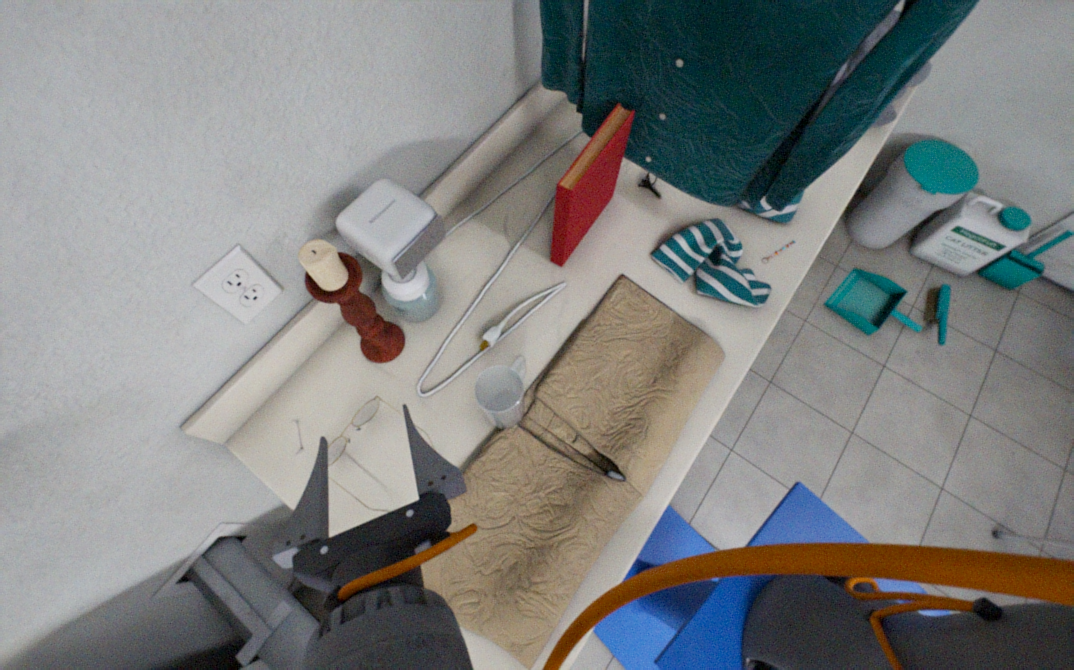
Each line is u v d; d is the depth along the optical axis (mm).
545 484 696
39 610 644
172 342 574
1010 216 1639
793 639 547
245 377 694
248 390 716
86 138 391
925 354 1735
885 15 463
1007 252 1763
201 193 498
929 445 1604
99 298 474
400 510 369
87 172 405
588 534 643
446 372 782
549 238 884
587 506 656
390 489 710
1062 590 79
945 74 1561
